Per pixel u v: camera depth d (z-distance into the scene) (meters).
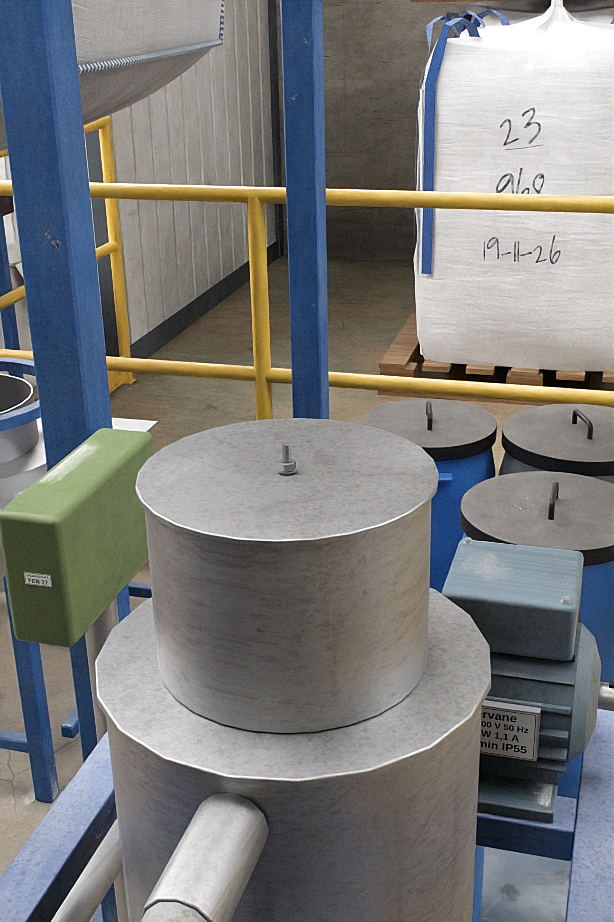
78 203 1.588
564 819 0.876
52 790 2.460
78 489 1.171
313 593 0.611
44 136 1.523
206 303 5.989
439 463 2.646
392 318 5.833
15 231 4.947
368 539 0.611
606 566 2.184
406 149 6.746
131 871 0.720
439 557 2.730
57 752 2.623
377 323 5.756
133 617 0.767
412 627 0.663
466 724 0.656
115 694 0.685
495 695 0.871
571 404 2.855
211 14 2.420
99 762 0.953
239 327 5.747
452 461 2.649
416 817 0.653
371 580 0.622
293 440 0.719
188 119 5.546
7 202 4.037
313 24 2.606
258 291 3.069
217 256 6.130
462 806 0.692
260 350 3.134
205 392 4.863
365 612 0.628
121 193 3.070
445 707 0.666
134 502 1.282
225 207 6.182
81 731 1.919
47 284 1.608
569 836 0.866
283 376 3.149
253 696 0.638
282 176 7.015
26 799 2.475
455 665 0.706
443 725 0.650
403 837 0.653
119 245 4.763
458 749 0.668
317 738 0.642
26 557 1.136
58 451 1.712
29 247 1.593
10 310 4.178
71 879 0.859
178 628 0.651
